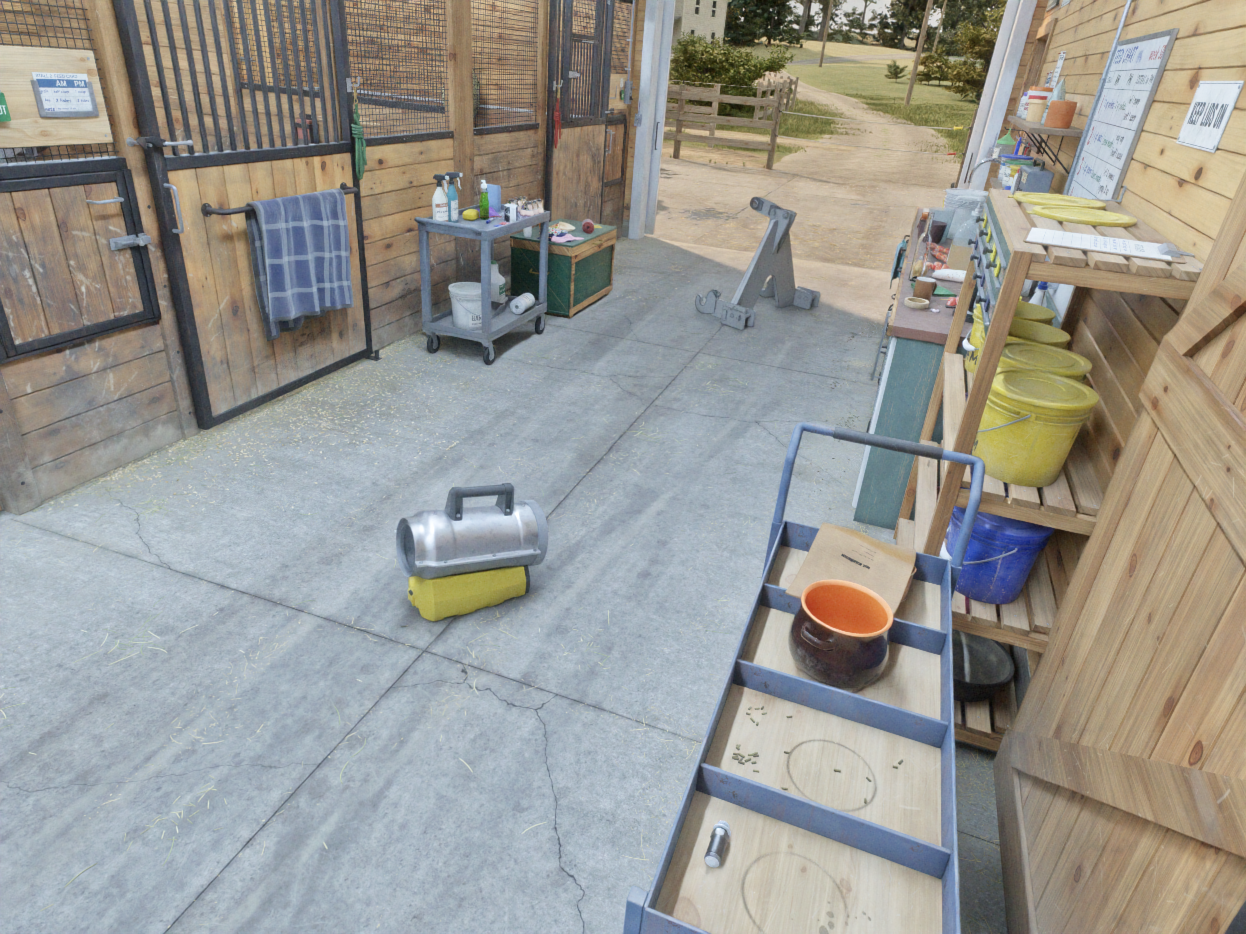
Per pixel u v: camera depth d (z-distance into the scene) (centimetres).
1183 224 201.0
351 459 368.8
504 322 510.1
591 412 438.2
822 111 3561.0
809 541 202.6
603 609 282.2
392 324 510.7
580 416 432.2
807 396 484.1
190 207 342.3
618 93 780.3
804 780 138.3
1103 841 146.1
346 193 416.2
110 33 302.8
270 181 380.1
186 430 373.4
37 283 297.2
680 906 116.3
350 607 273.3
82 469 331.4
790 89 3007.3
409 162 491.4
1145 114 260.2
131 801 201.1
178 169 332.7
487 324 473.3
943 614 179.6
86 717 223.8
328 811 201.8
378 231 477.3
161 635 254.9
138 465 349.3
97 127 305.8
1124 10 326.8
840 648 153.0
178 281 343.8
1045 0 670.5
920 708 156.3
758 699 155.0
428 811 203.6
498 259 625.2
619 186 842.2
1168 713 131.8
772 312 647.4
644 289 683.4
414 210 506.9
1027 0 672.2
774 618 178.2
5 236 283.8
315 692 237.2
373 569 293.7
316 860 189.9
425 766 215.9
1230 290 142.3
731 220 1022.7
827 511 357.9
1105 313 250.7
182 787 205.5
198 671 241.9
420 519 258.5
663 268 758.2
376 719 229.5
